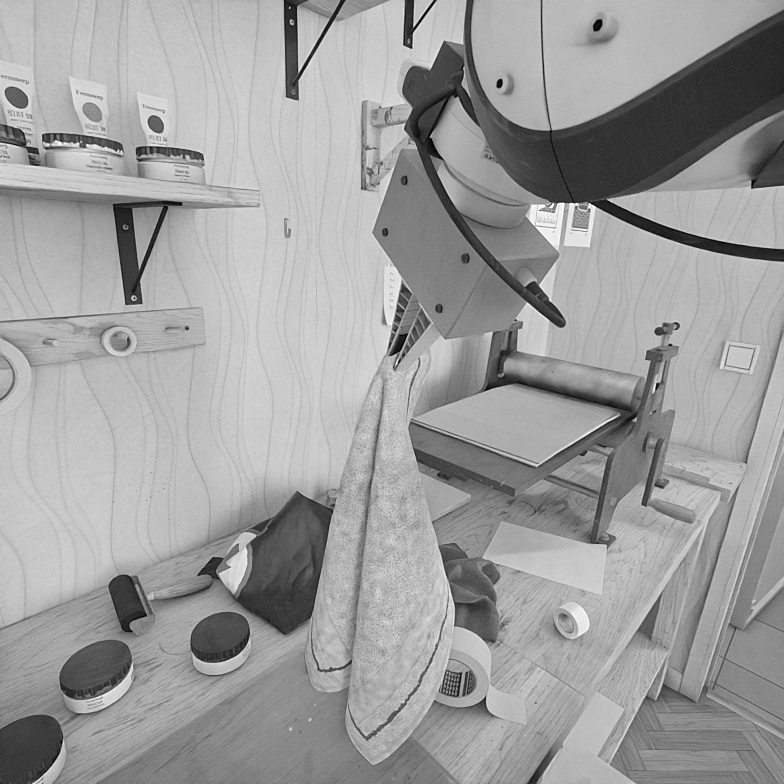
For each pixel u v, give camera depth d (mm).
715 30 106
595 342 1610
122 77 646
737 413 1369
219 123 749
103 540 776
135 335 720
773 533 1777
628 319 1523
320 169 899
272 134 815
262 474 973
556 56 125
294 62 806
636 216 235
